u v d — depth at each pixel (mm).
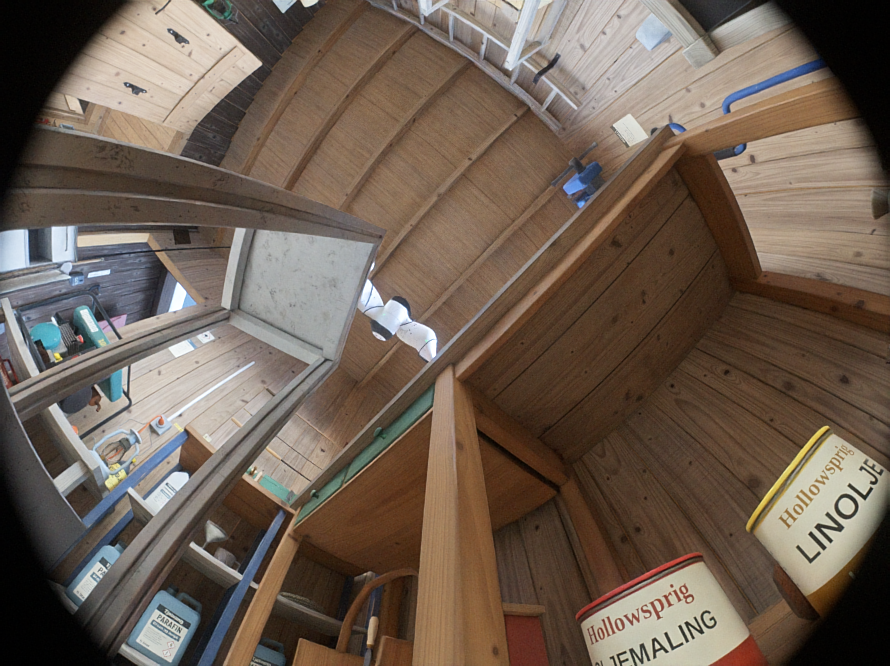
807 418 249
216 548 735
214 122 1386
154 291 2028
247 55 926
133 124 1189
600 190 530
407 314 1177
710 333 615
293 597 660
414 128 1682
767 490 259
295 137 1739
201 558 512
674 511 413
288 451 1516
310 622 652
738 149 422
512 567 630
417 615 160
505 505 648
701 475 413
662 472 507
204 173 99
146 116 758
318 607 686
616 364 656
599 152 1399
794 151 342
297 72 1367
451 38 1139
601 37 628
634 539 442
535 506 655
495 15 836
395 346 2400
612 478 620
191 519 171
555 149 1640
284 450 1491
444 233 2038
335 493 646
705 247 544
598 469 680
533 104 1343
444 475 312
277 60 1350
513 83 1274
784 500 68
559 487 654
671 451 523
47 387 117
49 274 428
